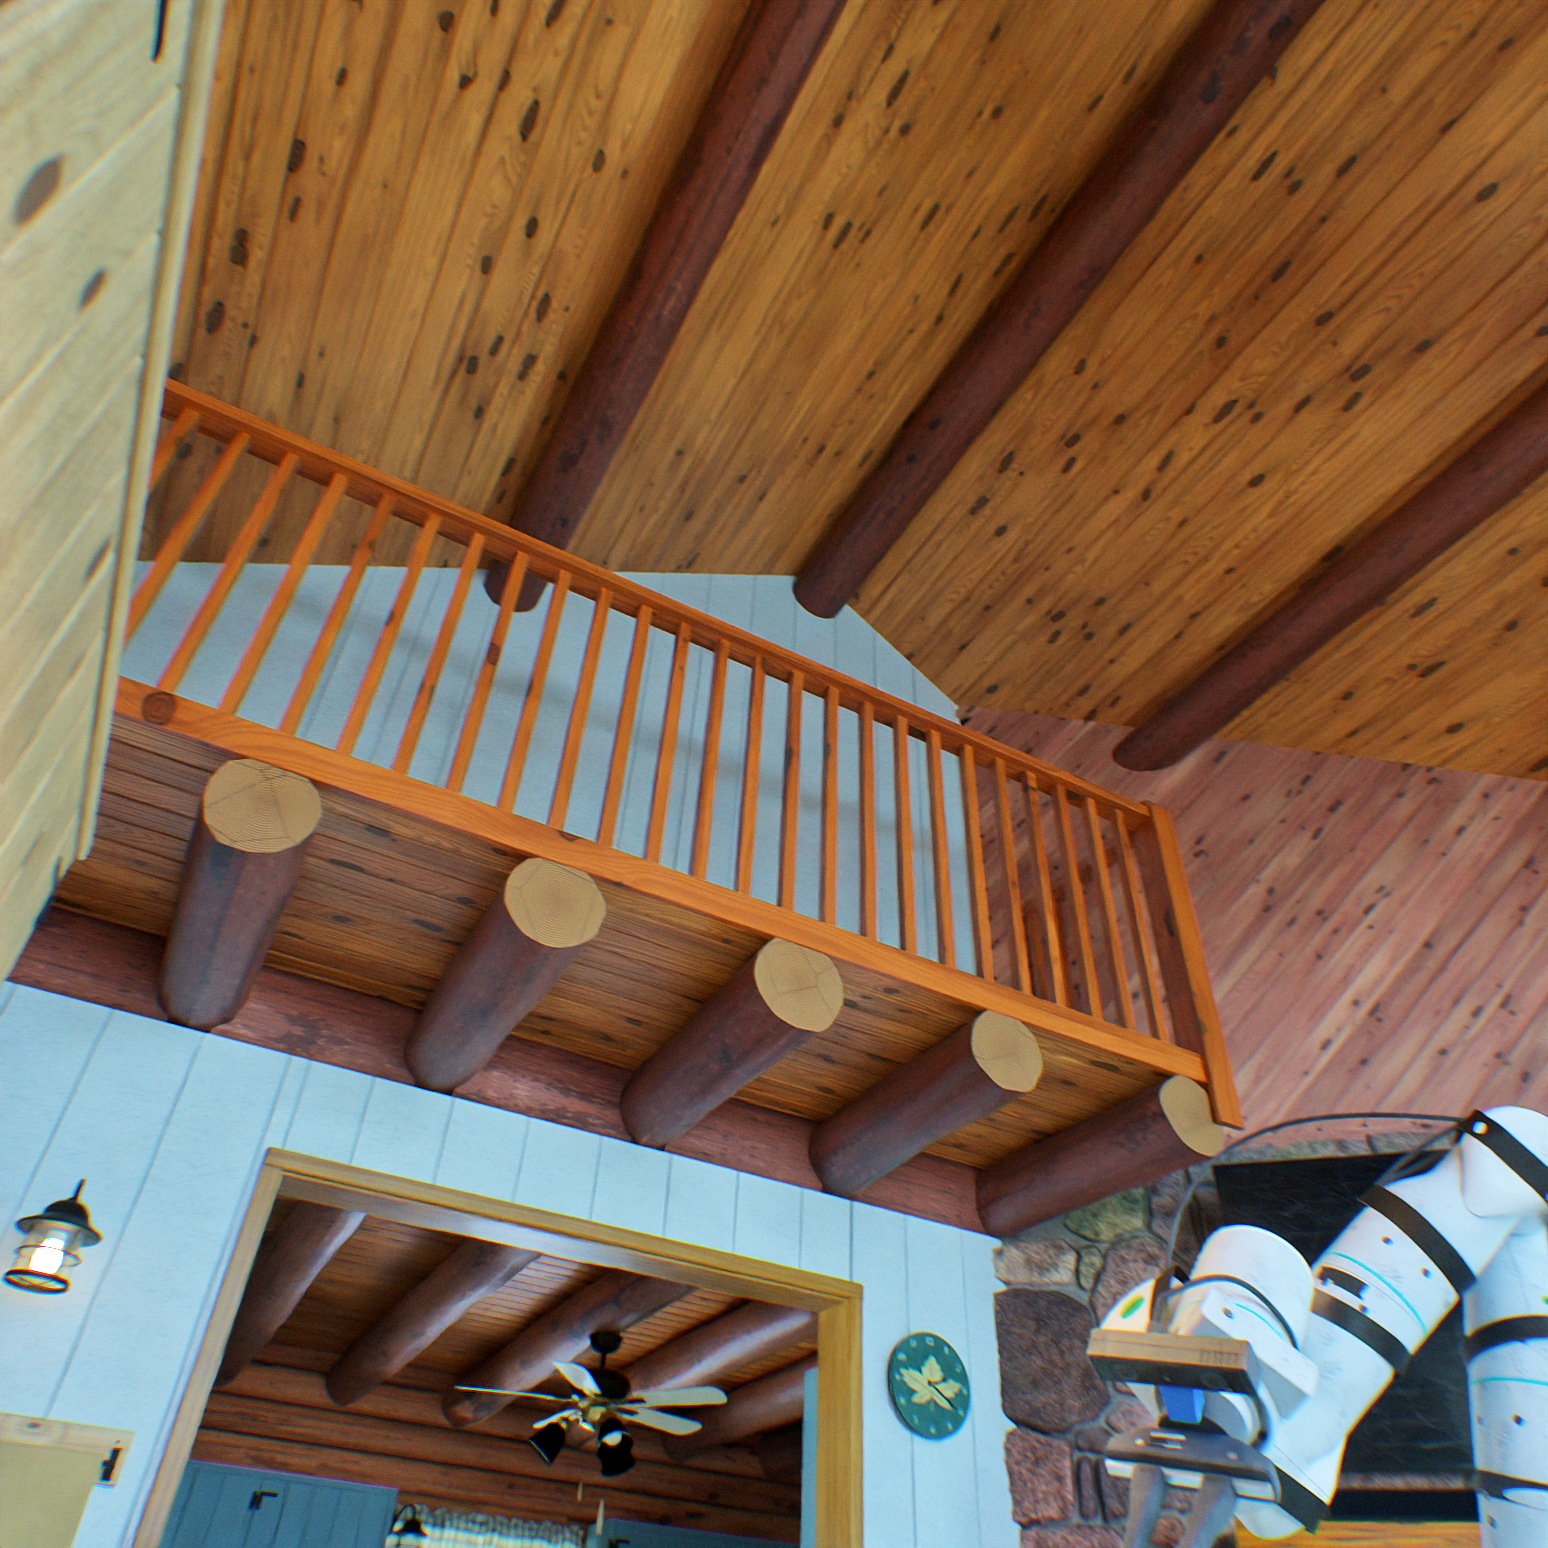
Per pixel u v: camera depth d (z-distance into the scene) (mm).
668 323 3259
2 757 1031
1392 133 3408
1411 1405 2850
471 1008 2630
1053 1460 3099
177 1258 2464
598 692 4063
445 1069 2860
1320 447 3894
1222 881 4143
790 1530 6296
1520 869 3859
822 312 3773
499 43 2625
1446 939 3773
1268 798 4314
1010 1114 3382
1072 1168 3252
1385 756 4271
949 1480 3019
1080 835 4446
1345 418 3817
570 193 3021
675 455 4059
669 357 3655
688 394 3831
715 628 3233
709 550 4625
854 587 4861
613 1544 5538
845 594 4876
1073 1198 3292
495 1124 2971
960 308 4041
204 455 3226
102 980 2700
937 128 3344
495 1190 2874
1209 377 3962
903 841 3145
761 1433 6516
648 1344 5354
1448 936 3777
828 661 4818
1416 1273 1078
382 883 2635
